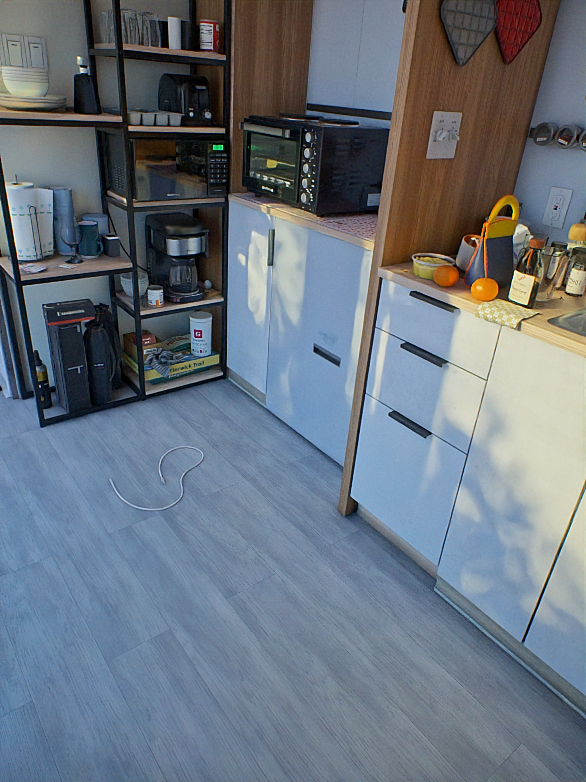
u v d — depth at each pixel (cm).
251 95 232.1
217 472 220.8
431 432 159.8
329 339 215.3
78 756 125.8
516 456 138.3
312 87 244.5
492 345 136.1
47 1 203.7
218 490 211.1
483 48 147.7
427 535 170.7
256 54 226.1
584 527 128.3
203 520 196.1
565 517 131.6
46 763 124.0
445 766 129.5
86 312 233.6
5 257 227.5
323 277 209.3
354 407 183.6
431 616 166.8
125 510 197.8
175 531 190.4
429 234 166.0
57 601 162.0
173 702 138.2
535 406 130.8
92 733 130.4
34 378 228.3
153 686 141.5
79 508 197.0
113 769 123.9
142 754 127.1
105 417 250.2
